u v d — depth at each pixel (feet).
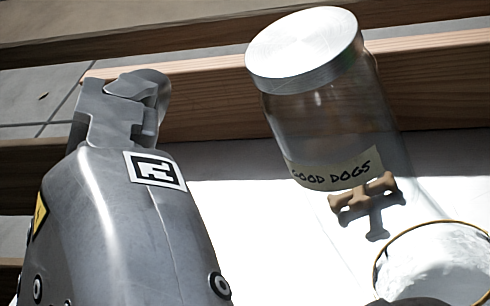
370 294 2.119
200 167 2.790
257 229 2.457
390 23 2.643
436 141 2.461
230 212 2.559
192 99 2.768
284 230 2.411
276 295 2.233
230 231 2.493
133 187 0.744
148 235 0.700
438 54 2.305
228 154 2.788
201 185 2.714
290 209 2.470
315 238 2.341
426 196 2.307
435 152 2.427
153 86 1.006
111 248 0.683
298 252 2.324
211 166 2.772
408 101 2.456
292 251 2.335
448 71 2.333
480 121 2.416
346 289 2.160
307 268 2.265
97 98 0.924
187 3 3.035
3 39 3.399
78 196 0.739
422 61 2.340
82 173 0.752
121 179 0.749
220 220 2.548
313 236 2.350
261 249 2.387
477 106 2.382
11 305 2.607
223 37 2.924
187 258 0.702
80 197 0.736
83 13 3.305
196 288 0.688
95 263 0.686
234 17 2.848
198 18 2.919
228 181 2.678
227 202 2.601
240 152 2.772
